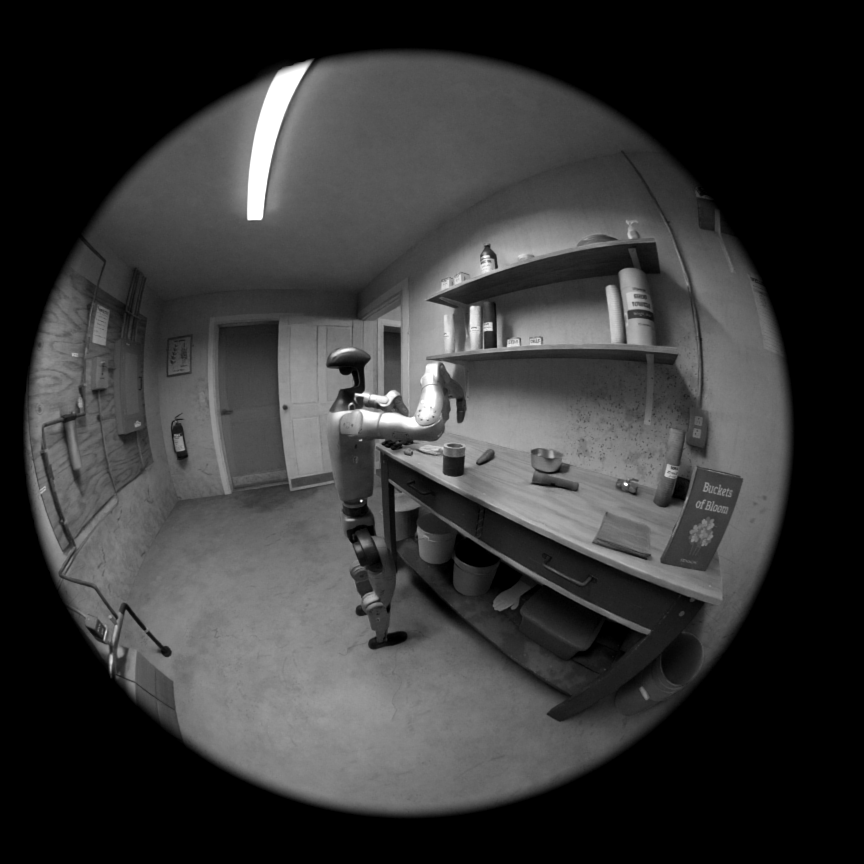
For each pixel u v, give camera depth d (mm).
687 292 291
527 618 651
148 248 542
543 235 745
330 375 2582
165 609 593
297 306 2383
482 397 1295
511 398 1128
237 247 1157
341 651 780
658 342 474
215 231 844
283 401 2324
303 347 2341
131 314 785
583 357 743
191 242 812
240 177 476
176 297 1480
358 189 869
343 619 989
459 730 361
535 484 716
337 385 2652
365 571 956
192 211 525
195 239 807
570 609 625
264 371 2449
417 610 1081
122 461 876
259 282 1908
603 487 629
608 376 690
